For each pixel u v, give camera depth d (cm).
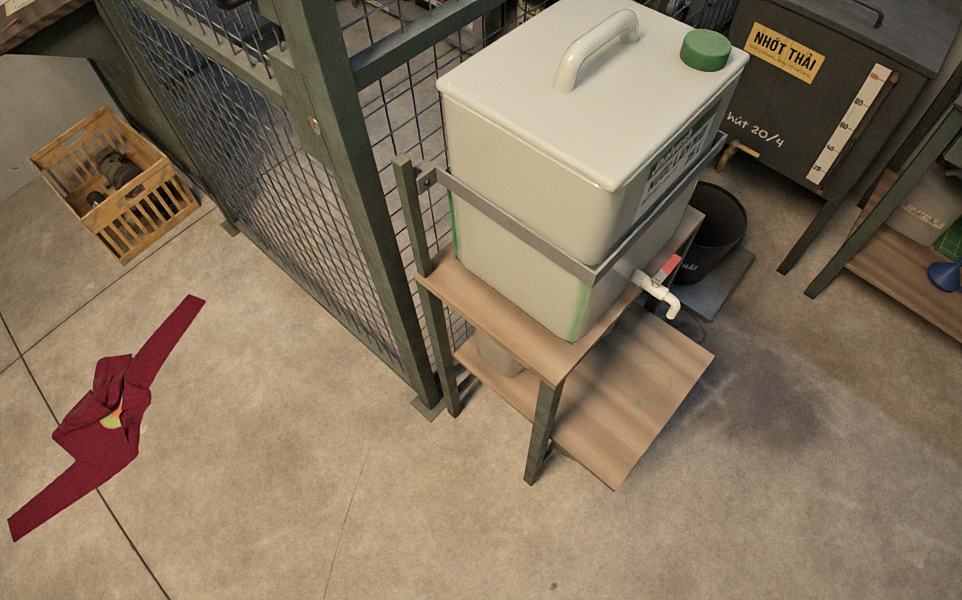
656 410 114.3
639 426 112.5
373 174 75.9
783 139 147.0
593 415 113.9
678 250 106.5
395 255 92.7
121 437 151.4
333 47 58.0
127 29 122.2
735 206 165.0
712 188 168.5
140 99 169.4
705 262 162.7
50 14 111.9
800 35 124.4
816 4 119.7
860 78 120.8
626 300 89.4
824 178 145.6
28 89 188.8
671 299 84.8
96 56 130.5
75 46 124.7
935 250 158.7
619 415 113.8
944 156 115.2
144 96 160.1
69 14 118.9
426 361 131.3
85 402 154.9
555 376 82.3
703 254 158.0
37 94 192.8
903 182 127.6
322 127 70.6
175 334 170.0
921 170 122.2
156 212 184.7
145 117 186.7
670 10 167.6
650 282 86.0
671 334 124.0
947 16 120.7
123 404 155.0
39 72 188.7
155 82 136.0
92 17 123.9
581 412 114.3
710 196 170.6
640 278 86.4
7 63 176.6
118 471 146.0
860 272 154.7
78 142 192.4
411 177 72.3
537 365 83.3
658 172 62.0
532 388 117.2
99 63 186.8
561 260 67.7
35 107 195.0
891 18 118.0
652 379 118.1
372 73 65.3
